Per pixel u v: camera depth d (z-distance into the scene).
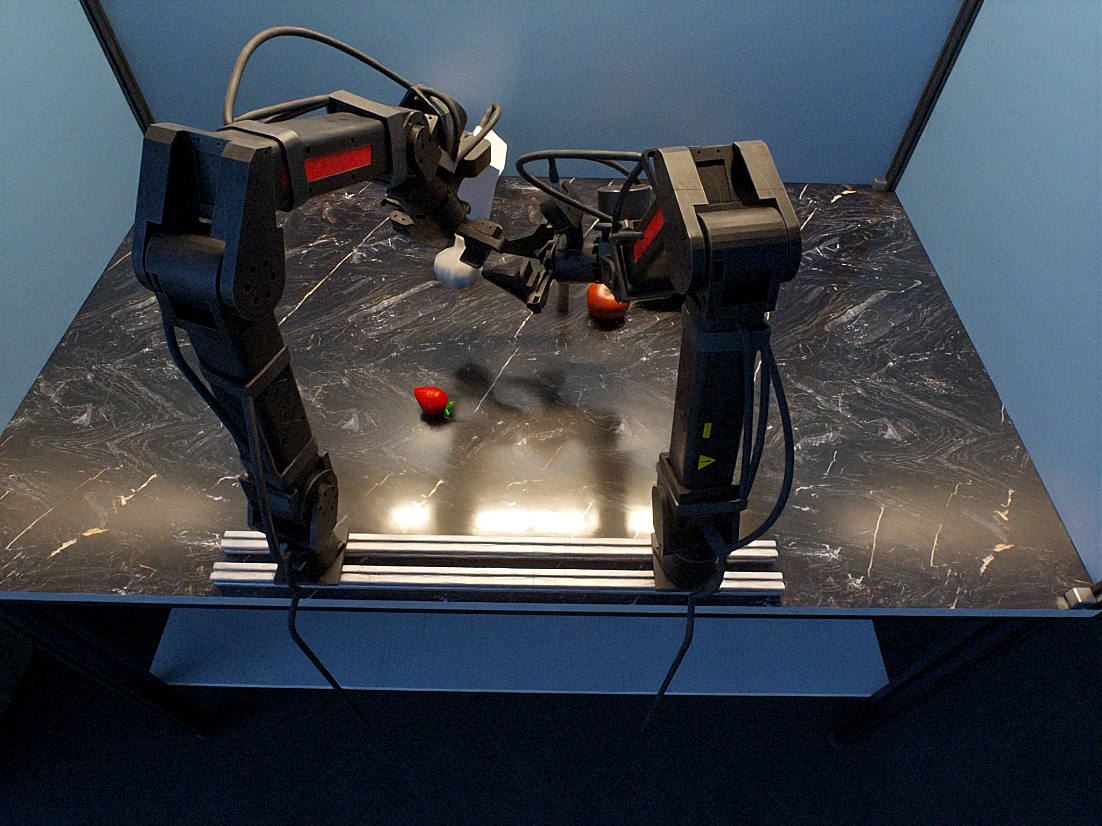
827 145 1.182
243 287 0.458
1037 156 0.865
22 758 1.314
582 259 0.815
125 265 1.073
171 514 0.801
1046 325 0.846
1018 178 0.900
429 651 1.219
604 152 0.564
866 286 1.070
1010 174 0.917
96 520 0.794
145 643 1.459
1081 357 0.788
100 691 1.395
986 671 1.451
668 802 1.291
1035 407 0.863
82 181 1.008
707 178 0.529
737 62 1.071
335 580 0.726
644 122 1.153
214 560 0.766
